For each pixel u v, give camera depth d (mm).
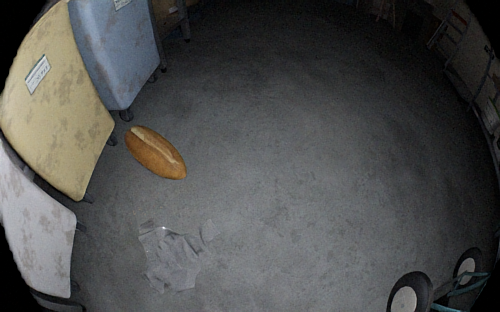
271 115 731
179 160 572
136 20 490
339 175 610
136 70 608
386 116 755
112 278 413
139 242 489
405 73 996
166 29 793
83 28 284
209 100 773
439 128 748
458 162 635
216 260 481
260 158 640
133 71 591
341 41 1117
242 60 924
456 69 1181
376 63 1002
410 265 433
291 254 491
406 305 279
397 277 421
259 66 895
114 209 535
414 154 655
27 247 138
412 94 873
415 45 1440
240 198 573
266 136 683
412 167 623
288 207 559
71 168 381
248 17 1285
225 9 1433
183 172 573
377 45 1176
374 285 421
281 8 1455
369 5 1477
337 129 704
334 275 453
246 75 856
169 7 968
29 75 141
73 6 193
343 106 769
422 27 1405
